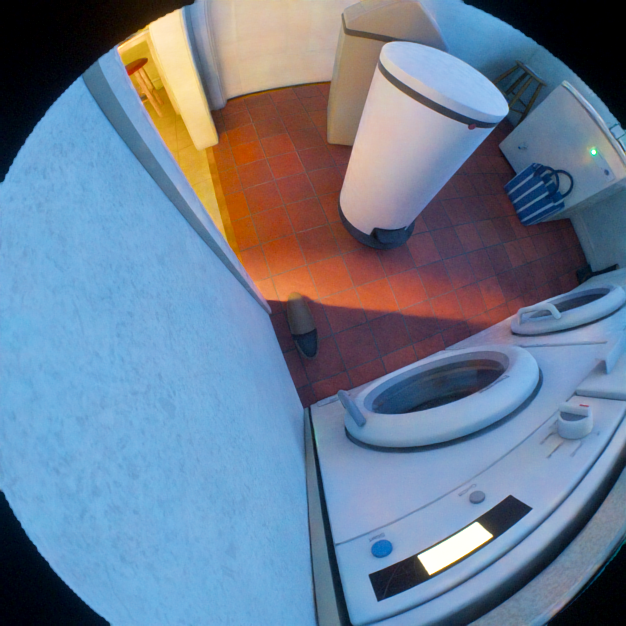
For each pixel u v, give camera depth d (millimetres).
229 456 150
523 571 90
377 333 965
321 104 1023
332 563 192
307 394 918
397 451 364
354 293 965
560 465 155
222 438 152
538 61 488
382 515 222
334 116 817
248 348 351
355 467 348
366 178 677
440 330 998
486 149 1140
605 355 214
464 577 109
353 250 977
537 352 460
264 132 973
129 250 105
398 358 968
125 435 68
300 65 870
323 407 789
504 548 115
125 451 64
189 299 182
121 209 100
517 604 54
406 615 94
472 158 1111
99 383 64
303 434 603
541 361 406
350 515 240
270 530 150
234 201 934
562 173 806
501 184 1124
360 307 964
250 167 952
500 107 322
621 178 433
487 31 436
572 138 602
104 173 82
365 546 180
